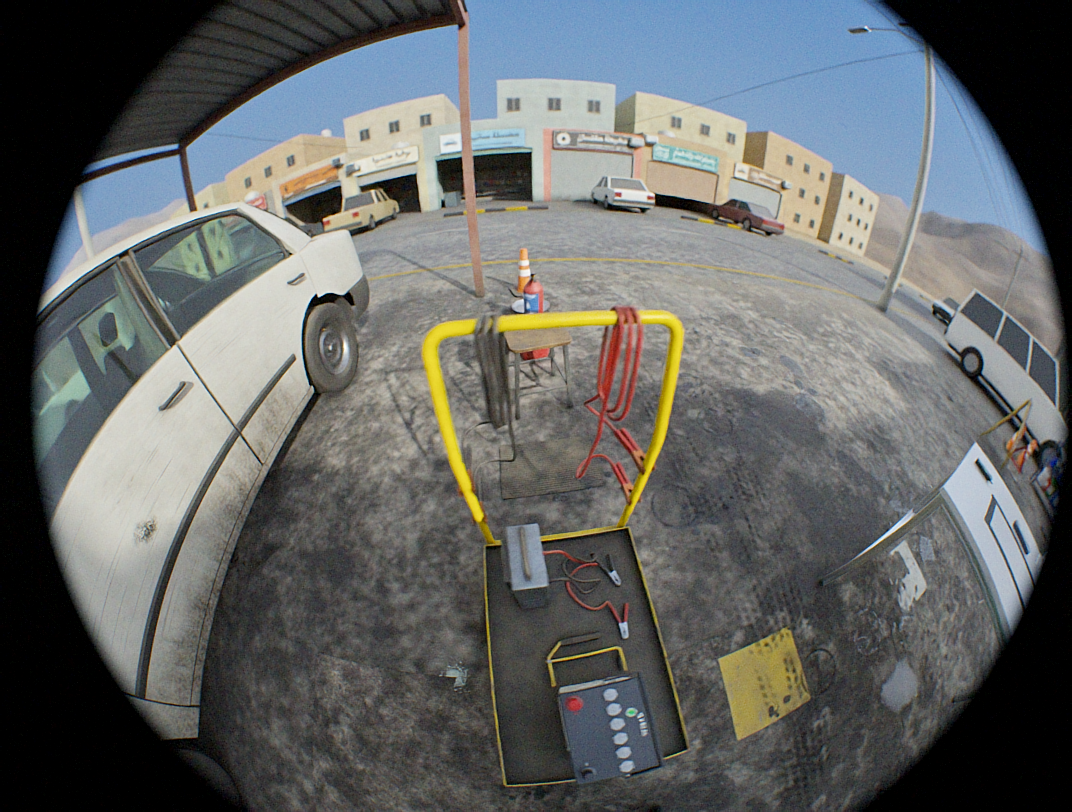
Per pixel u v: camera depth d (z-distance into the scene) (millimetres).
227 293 1133
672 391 560
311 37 669
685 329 2356
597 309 2611
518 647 647
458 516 1133
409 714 531
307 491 1148
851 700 347
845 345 2408
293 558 880
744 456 1339
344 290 1670
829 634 603
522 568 588
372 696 550
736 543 996
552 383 1793
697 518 1106
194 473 535
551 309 2603
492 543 879
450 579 928
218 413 684
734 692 556
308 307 1546
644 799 312
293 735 326
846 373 1961
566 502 1194
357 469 1279
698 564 953
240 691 356
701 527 1072
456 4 784
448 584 913
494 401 522
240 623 579
